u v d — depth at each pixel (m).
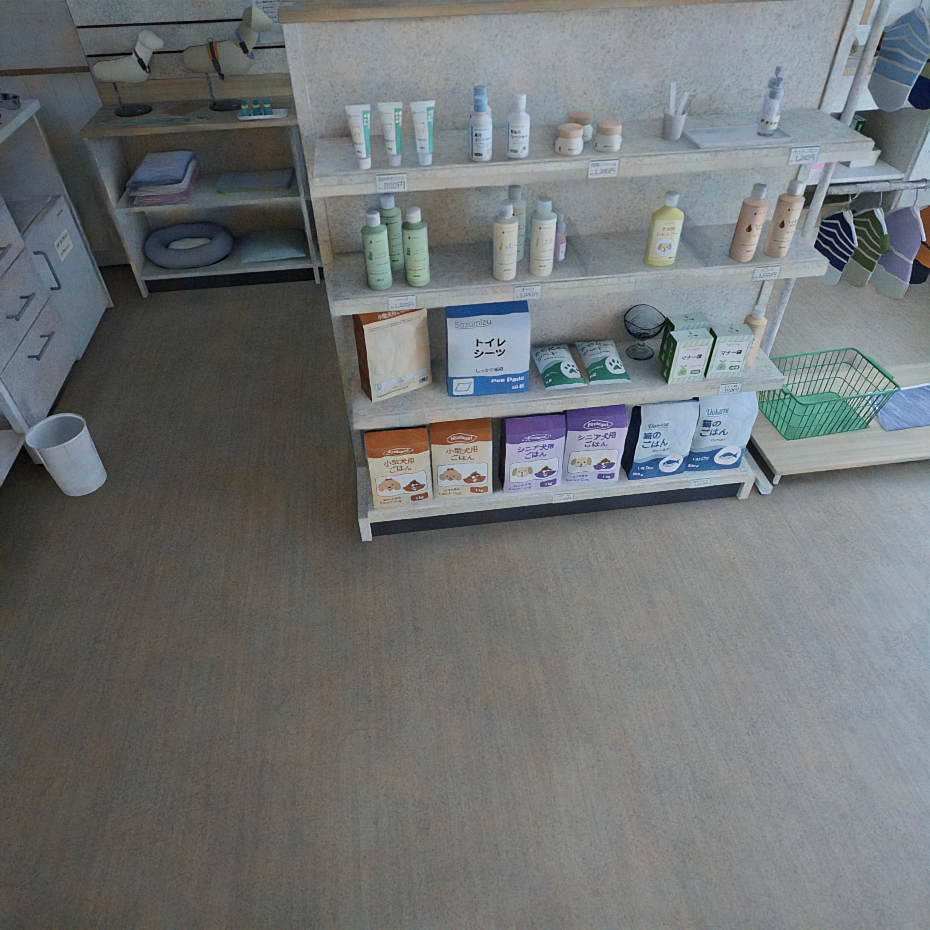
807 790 1.462
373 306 1.475
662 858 1.370
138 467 2.254
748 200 1.476
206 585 1.892
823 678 1.654
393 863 1.372
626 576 1.891
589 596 1.843
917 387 2.334
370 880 1.350
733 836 1.398
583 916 1.299
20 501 2.146
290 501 2.127
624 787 1.473
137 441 2.352
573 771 1.500
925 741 1.536
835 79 1.496
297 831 1.419
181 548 1.993
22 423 2.152
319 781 1.494
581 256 1.586
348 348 1.807
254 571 1.925
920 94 1.568
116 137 2.924
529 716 1.596
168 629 1.788
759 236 1.648
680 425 1.877
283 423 2.411
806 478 2.164
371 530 1.994
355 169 1.306
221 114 2.726
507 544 1.983
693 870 1.354
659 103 1.489
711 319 1.900
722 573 1.893
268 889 1.342
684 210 1.667
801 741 1.541
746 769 1.497
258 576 1.912
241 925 1.298
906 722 1.570
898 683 1.641
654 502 2.078
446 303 1.494
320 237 1.584
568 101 1.461
